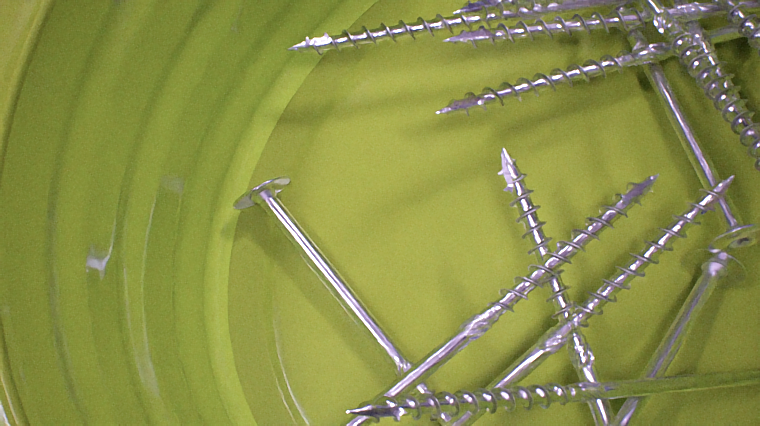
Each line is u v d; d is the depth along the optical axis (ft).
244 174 1.705
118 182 1.438
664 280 1.661
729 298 1.654
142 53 1.437
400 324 1.649
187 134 1.576
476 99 1.608
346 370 1.633
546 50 1.749
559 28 1.627
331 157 1.710
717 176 1.607
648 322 1.646
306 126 1.725
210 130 1.638
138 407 1.375
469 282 1.663
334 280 1.629
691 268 1.647
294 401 1.623
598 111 1.724
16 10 1.262
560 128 1.718
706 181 1.605
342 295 1.625
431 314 1.652
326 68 1.747
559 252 1.512
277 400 1.627
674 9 1.629
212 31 1.557
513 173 1.545
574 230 1.521
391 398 1.329
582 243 1.515
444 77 1.739
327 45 1.650
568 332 1.502
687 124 1.637
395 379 1.630
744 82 1.735
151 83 1.471
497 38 1.628
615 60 1.640
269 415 1.622
